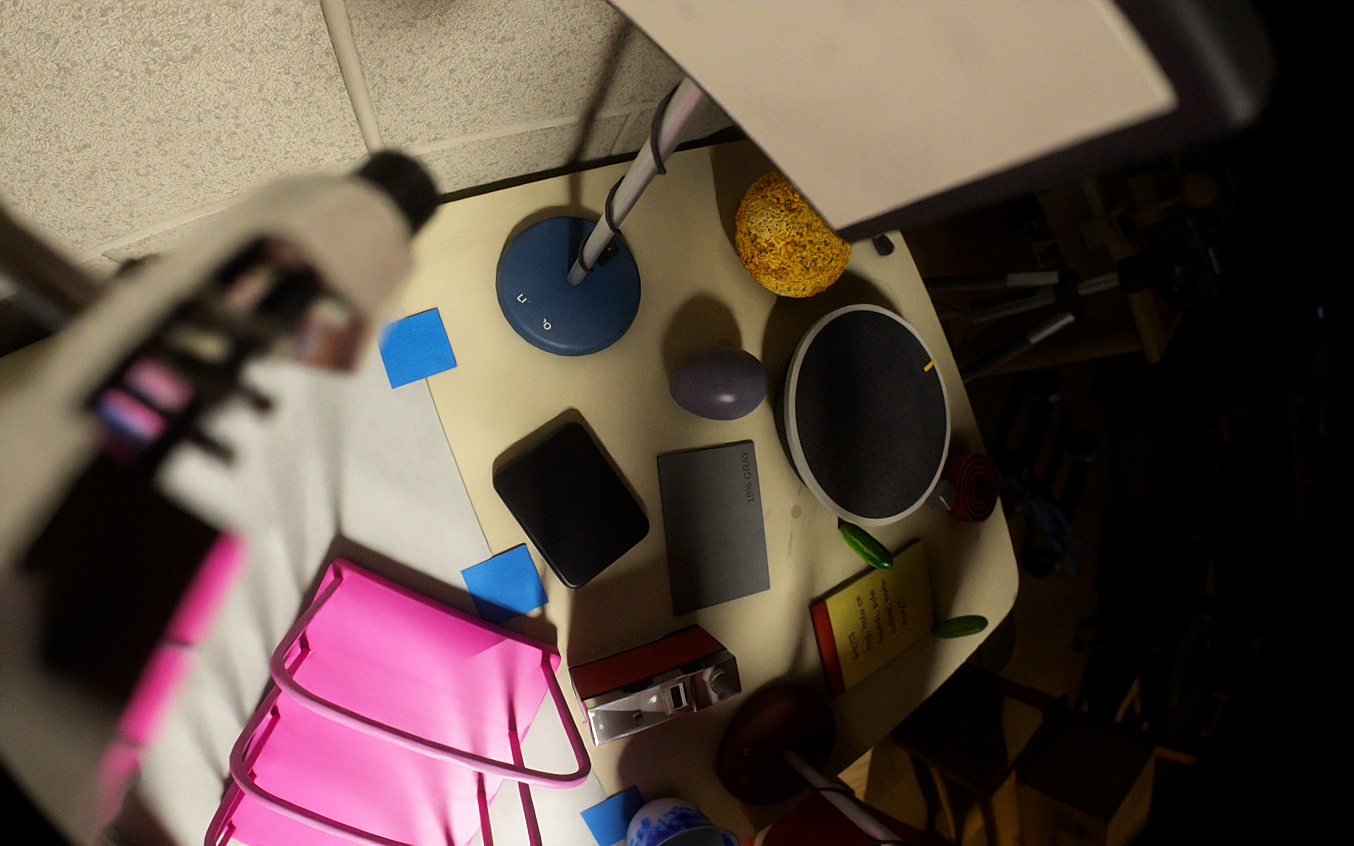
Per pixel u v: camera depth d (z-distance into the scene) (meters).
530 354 0.354
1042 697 0.923
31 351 0.249
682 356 0.385
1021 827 0.738
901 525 0.408
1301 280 1.757
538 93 0.295
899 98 0.066
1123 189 0.743
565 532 0.321
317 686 0.249
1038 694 0.941
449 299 0.347
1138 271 0.447
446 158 0.329
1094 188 0.690
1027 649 1.333
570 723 0.218
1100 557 1.555
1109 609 1.526
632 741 0.306
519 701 0.280
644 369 0.374
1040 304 0.605
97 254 0.237
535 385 0.349
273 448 0.291
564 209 0.387
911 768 1.115
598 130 0.372
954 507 0.413
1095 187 0.688
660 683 0.265
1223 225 2.230
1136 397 1.888
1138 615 1.603
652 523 0.349
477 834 0.260
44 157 0.152
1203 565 1.584
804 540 0.378
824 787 0.260
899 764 1.108
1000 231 1.393
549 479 0.326
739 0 0.077
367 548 0.294
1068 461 1.583
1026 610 1.364
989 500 0.414
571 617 0.319
